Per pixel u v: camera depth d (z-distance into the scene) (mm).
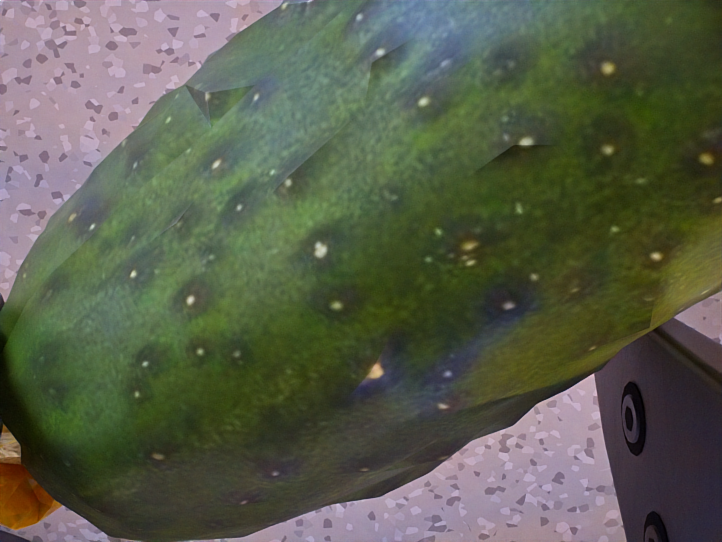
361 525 339
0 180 324
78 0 315
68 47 317
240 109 116
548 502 336
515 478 335
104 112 320
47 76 319
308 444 118
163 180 120
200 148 118
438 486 336
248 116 115
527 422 332
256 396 116
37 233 327
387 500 337
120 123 321
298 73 114
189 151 119
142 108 320
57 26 317
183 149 120
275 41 117
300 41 115
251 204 113
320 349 112
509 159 102
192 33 316
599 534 337
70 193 324
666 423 127
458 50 104
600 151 100
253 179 114
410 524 338
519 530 337
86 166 323
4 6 316
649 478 134
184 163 119
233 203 114
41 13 316
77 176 323
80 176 323
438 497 336
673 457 125
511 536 338
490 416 121
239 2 314
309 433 117
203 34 316
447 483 336
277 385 115
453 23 105
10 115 321
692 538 121
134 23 316
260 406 116
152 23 316
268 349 113
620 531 337
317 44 113
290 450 118
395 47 107
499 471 335
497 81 102
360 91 109
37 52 318
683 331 131
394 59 107
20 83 319
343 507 338
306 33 114
